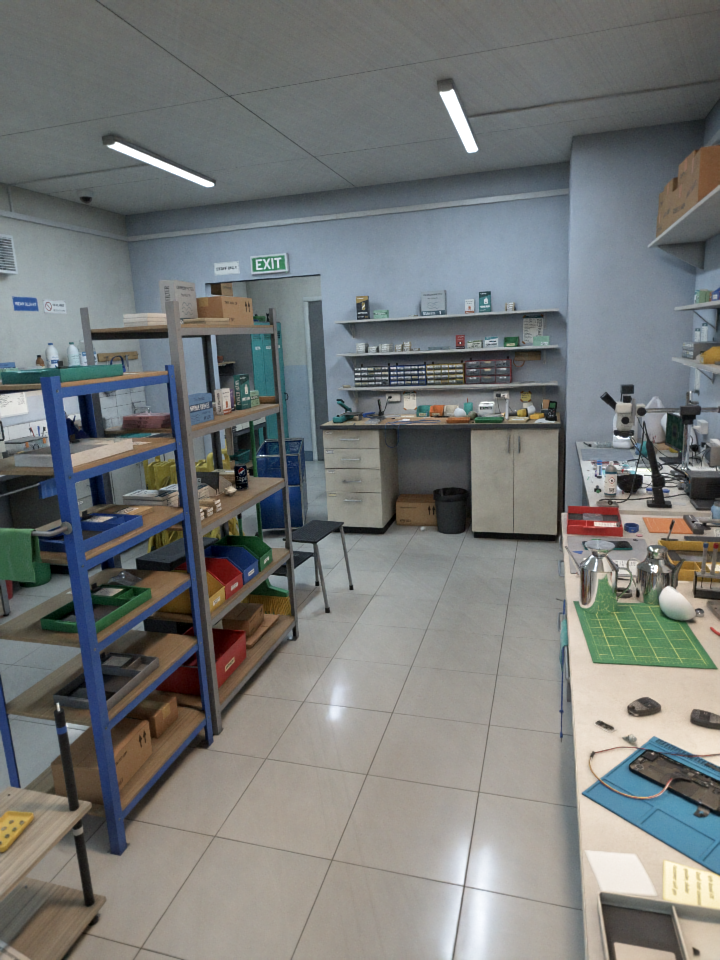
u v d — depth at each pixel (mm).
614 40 2751
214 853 2018
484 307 5002
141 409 6111
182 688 2718
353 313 5428
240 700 2874
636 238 4124
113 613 2024
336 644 3356
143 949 1710
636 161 4033
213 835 2093
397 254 5219
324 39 2607
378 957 1654
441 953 1656
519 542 4812
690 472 2930
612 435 4422
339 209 5276
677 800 1071
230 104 3265
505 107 3513
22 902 1801
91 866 1992
